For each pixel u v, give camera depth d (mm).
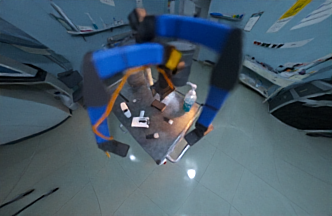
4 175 897
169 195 838
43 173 864
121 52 156
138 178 943
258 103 1743
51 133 1182
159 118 516
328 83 1032
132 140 1239
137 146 1189
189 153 1146
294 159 992
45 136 1149
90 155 1041
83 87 128
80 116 1453
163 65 279
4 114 910
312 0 993
